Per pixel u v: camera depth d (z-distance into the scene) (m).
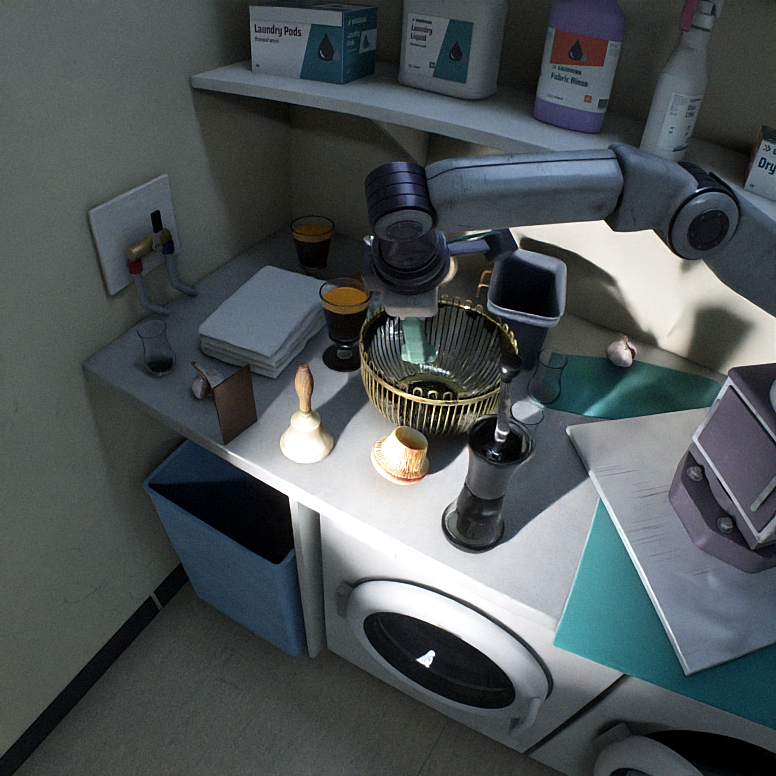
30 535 1.010
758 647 0.613
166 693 1.366
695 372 1.039
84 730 1.262
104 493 1.173
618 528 0.760
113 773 1.191
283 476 0.822
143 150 0.921
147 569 1.424
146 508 1.330
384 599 0.993
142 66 0.837
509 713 1.028
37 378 0.908
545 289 1.078
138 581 1.405
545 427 0.916
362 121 1.147
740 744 1.063
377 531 0.762
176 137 0.974
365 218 1.298
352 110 0.814
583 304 1.135
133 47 0.803
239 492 1.607
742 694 0.581
